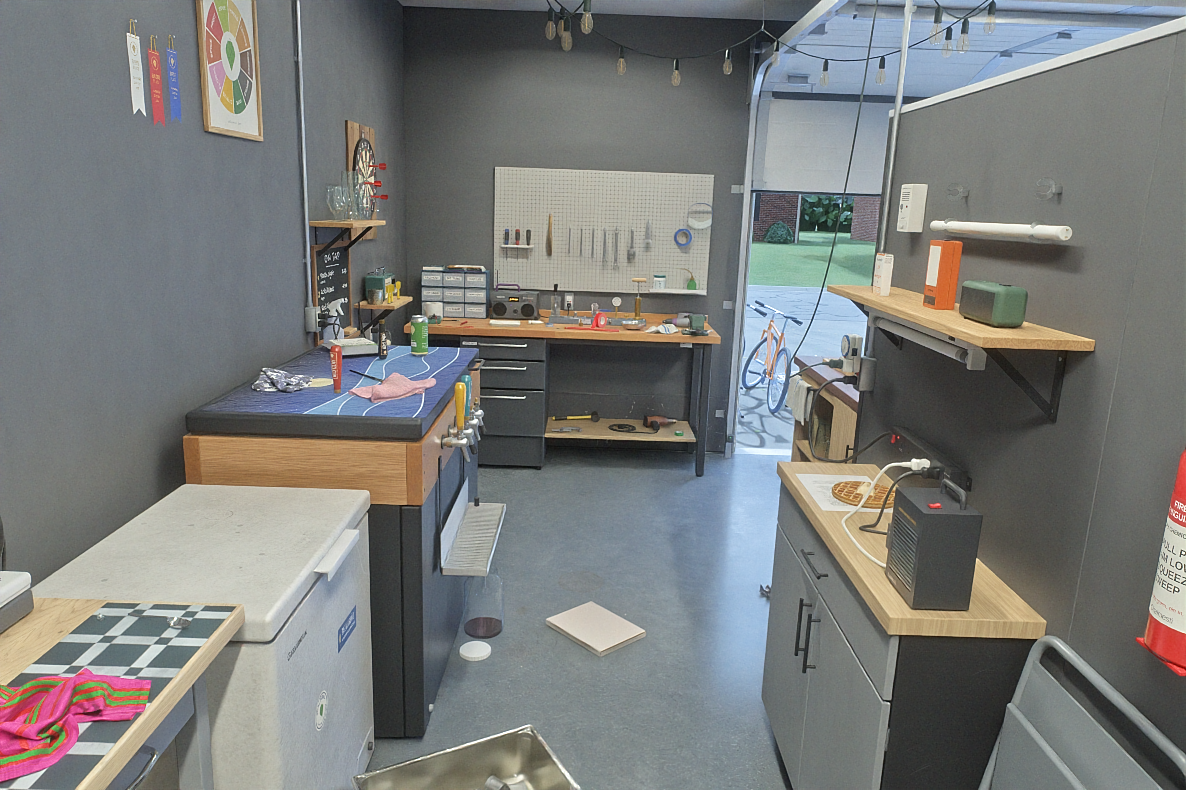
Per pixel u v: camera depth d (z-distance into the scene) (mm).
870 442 2421
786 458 5659
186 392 2506
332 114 3812
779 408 6731
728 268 5475
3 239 1703
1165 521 1262
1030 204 1681
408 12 5118
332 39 3775
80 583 1689
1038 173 1655
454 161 5318
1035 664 1555
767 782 2438
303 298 3507
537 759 2363
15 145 1729
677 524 4405
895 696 1618
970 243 1940
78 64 1930
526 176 5316
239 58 2785
